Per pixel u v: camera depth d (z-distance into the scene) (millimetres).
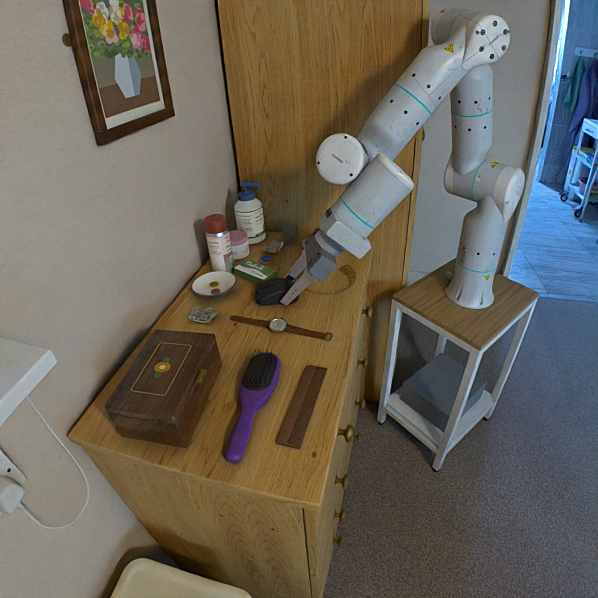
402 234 1183
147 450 575
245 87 1038
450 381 1419
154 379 594
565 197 3412
